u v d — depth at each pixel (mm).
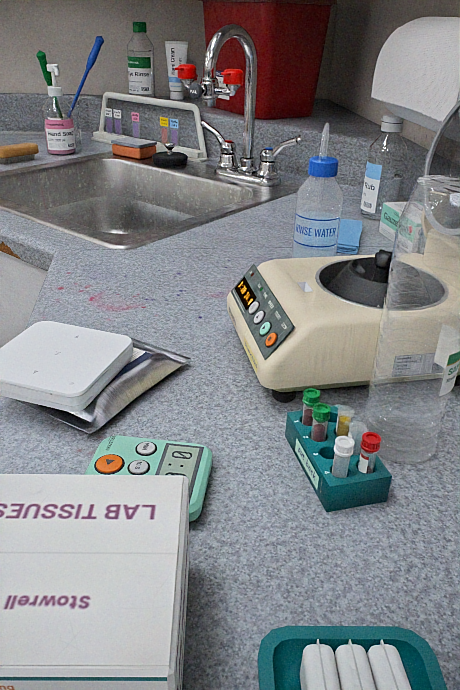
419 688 296
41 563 272
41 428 480
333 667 281
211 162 1351
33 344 513
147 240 866
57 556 276
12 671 229
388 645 292
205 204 1229
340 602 346
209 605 341
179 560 278
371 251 868
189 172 1247
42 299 691
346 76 1485
